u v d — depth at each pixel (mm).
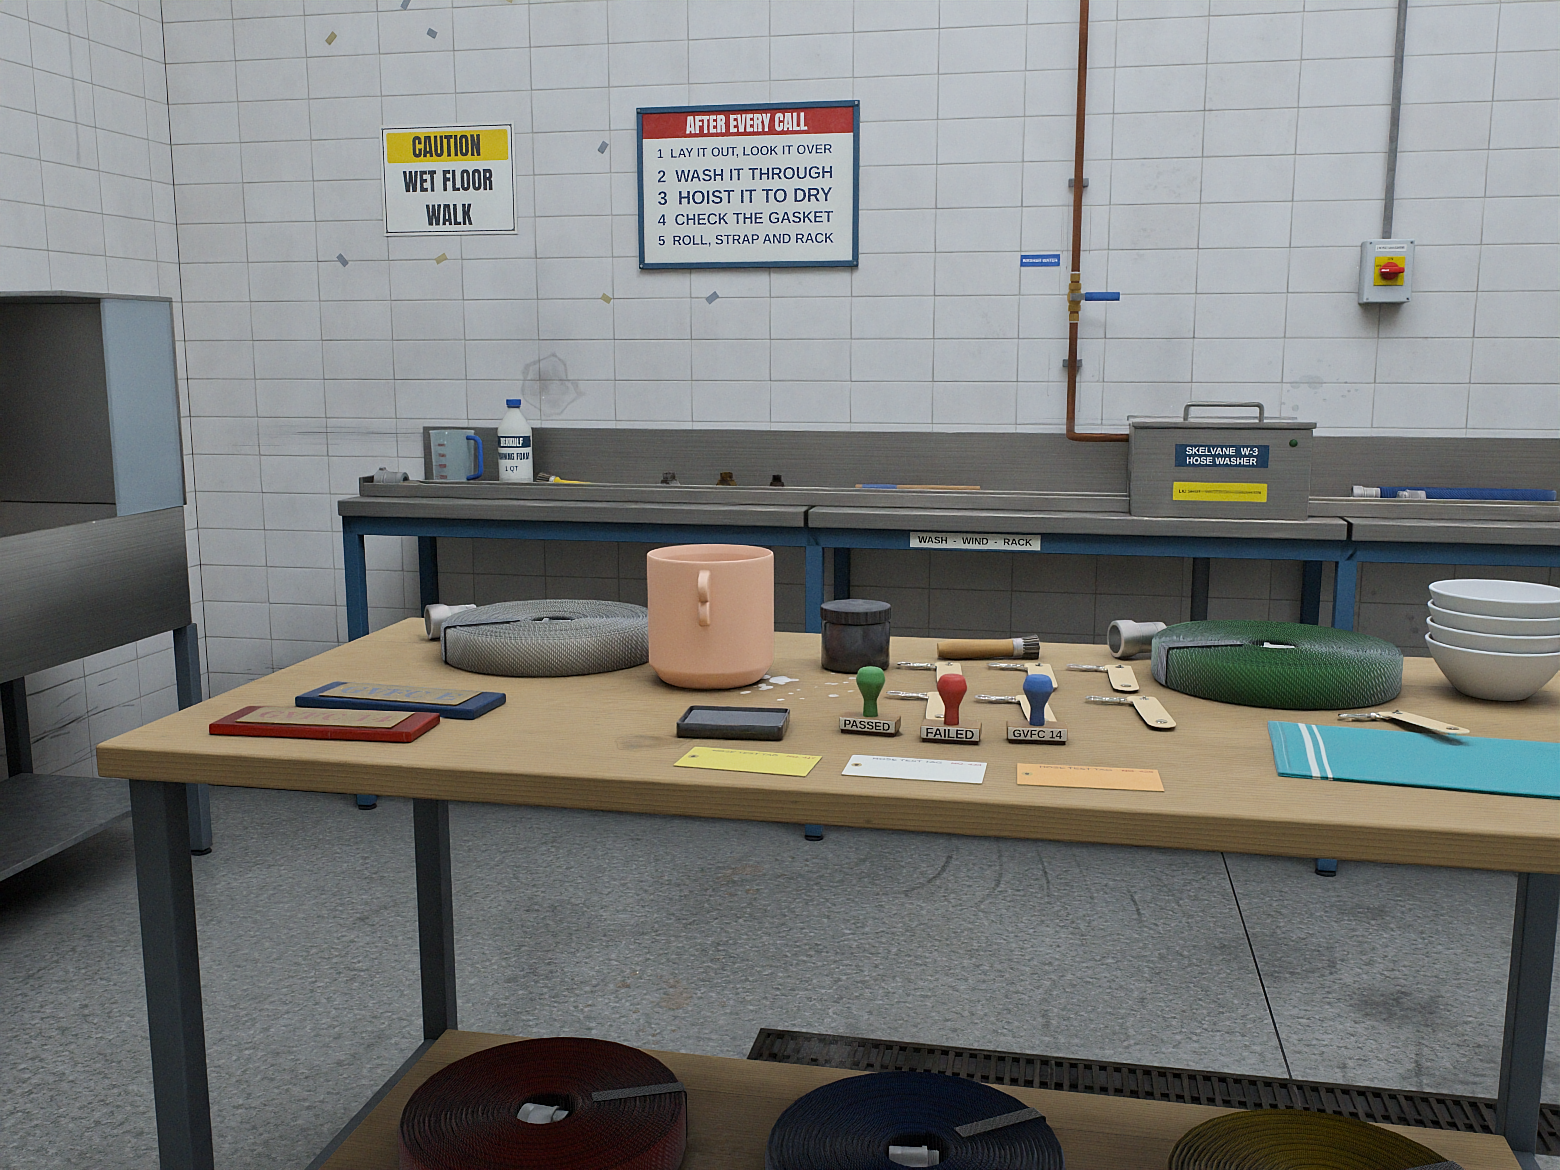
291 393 4077
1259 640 1700
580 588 3997
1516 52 3310
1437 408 3470
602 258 3829
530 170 3828
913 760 1347
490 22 3783
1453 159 3372
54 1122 2192
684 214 3751
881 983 2672
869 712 1442
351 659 1798
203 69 3968
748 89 3676
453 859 3326
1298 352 3512
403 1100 1915
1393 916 2987
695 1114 1879
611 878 3205
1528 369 3415
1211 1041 2447
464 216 3883
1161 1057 2392
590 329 3867
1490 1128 2175
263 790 3849
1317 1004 2585
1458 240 3399
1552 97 3309
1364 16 3360
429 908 2091
